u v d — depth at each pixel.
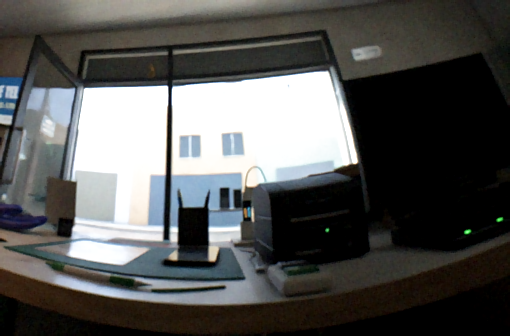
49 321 0.250
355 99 0.466
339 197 0.287
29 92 1.886
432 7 2.269
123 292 0.201
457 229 0.148
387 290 0.128
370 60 2.182
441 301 0.219
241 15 2.832
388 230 0.322
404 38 2.188
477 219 0.145
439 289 0.109
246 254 0.379
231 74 2.500
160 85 2.884
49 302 0.187
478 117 0.337
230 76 2.497
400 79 0.455
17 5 2.935
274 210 0.304
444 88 0.404
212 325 0.154
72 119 2.458
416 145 0.365
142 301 0.181
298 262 0.208
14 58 3.201
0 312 0.198
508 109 0.311
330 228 0.265
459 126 0.347
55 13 2.999
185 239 0.526
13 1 2.885
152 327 0.162
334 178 0.336
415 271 0.131
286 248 0.268
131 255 0.378
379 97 0.450
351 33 2.412
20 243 0.361
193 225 0.544
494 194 0.176
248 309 0.157
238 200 1.680
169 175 2.050
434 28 2.125
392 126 0.406
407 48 2.117
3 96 2.789
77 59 3.000
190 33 2.896
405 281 0.126
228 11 2.795
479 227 0.138
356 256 0.233
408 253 0.180
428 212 0.229
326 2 2.587
